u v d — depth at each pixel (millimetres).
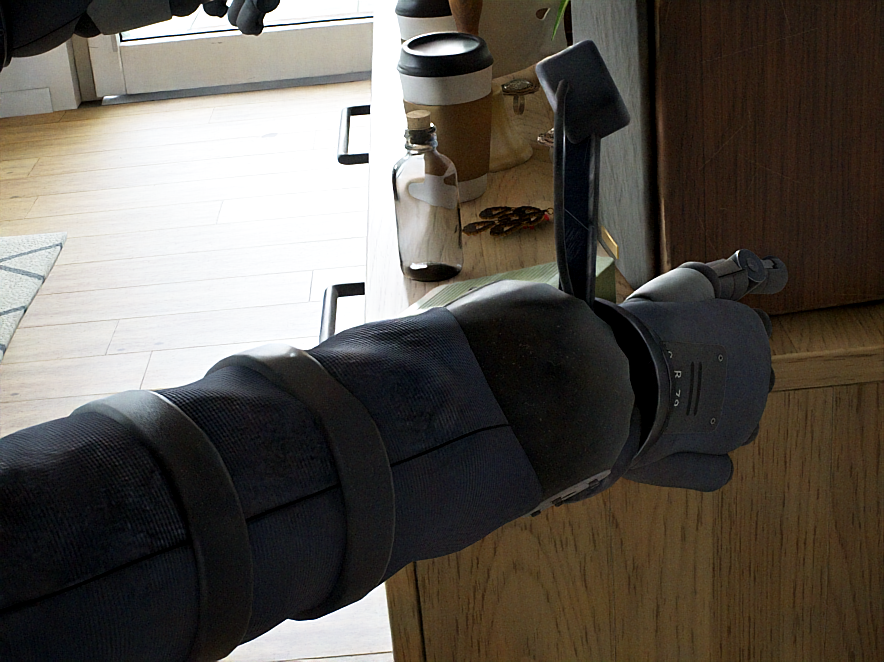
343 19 3785
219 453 374
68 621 339
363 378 411
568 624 866
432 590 853
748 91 785
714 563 854
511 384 447
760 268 655
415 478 408
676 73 775
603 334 467
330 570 396
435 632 865
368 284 937
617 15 808
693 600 864
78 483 350
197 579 362
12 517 338
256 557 372
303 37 3767
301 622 1691
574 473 458
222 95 3768
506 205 1046
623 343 532
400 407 411
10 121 3723
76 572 341
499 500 436
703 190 802
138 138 3486
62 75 3740
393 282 937
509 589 855
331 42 3775
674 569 855
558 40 1350
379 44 1499
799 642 879
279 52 3780
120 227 2937
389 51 1470
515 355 449
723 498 837
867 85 794
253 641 1665
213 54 3774
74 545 342
